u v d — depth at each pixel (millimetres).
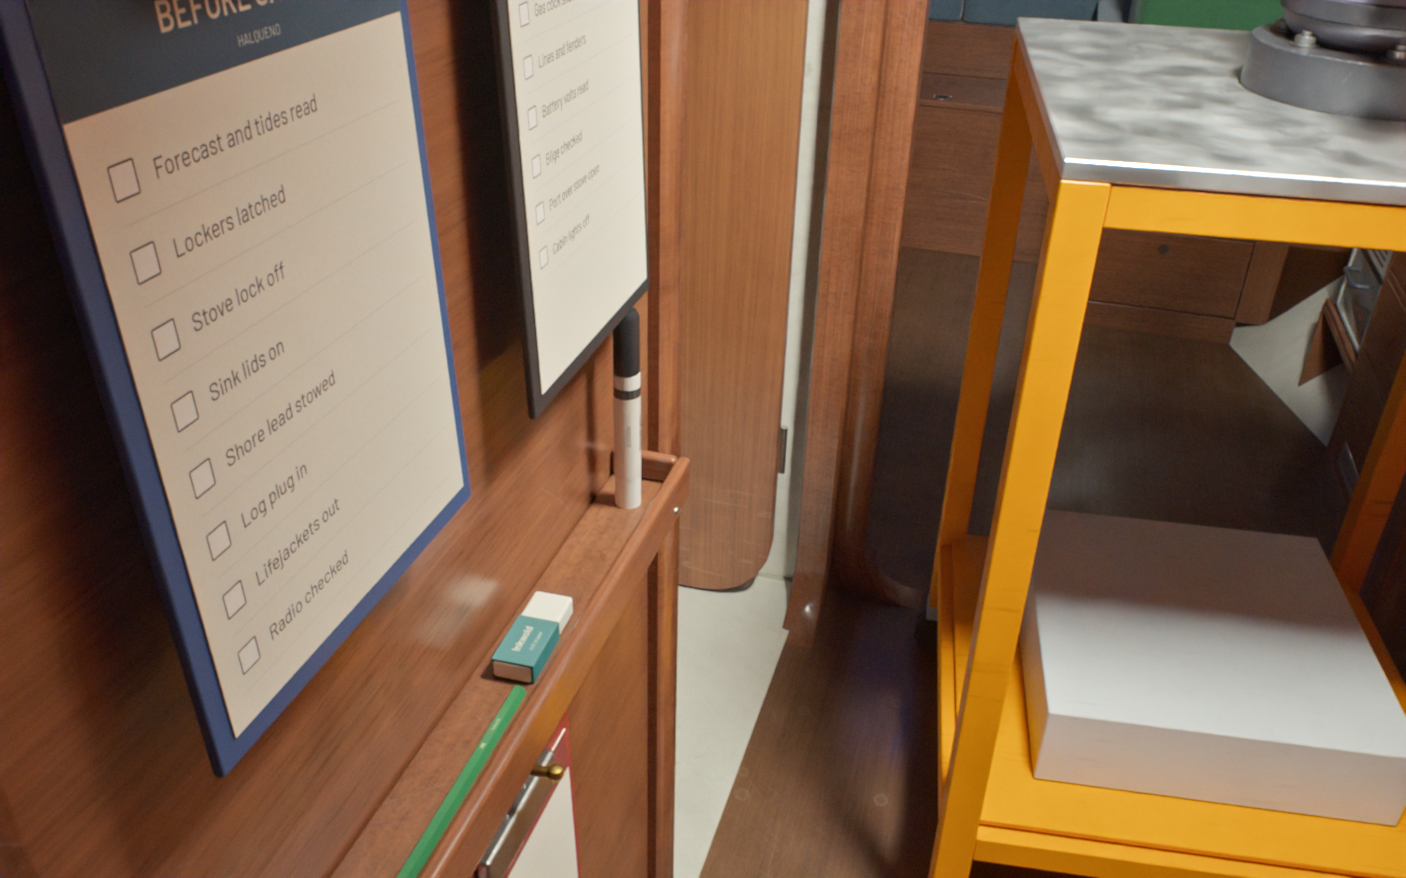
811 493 1814
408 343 415
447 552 529
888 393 2587
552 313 540
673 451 834
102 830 337
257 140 322
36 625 300
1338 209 874
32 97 250
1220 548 1539
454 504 468
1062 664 1329
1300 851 1236
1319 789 1257
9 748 298
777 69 1495
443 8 447
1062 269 927
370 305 387
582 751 781
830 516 1826
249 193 321
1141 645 1362
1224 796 1282
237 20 308
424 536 447
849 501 1860
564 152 528
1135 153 903
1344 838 1253
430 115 450
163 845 365
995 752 1346
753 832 1514
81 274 269
